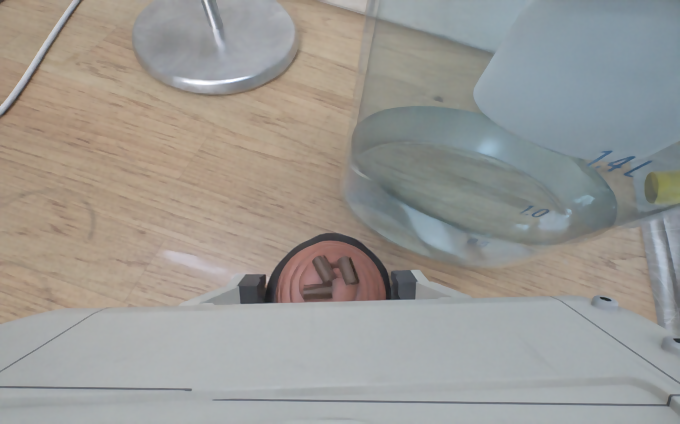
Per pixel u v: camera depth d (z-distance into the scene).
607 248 0.211
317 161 0.217
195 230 0.185
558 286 0.194
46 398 0.058
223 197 0.197
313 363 0.067
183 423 0.055
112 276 0.168
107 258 0.172
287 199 0.201
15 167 0.191
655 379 0.061
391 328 0.080
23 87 0.217
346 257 0.123
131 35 0.254
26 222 0.176
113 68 0.236
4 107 0.206
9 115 0.207
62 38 0.244
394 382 0.061
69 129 0.207
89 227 0.179
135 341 0.075
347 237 0.155
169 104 0.226
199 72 0.227
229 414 0.056
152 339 0.076
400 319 0.084
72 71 0.230
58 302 0.160
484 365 0.066
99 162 0.199
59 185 0.189
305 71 0.257
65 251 0.171
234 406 0.058
